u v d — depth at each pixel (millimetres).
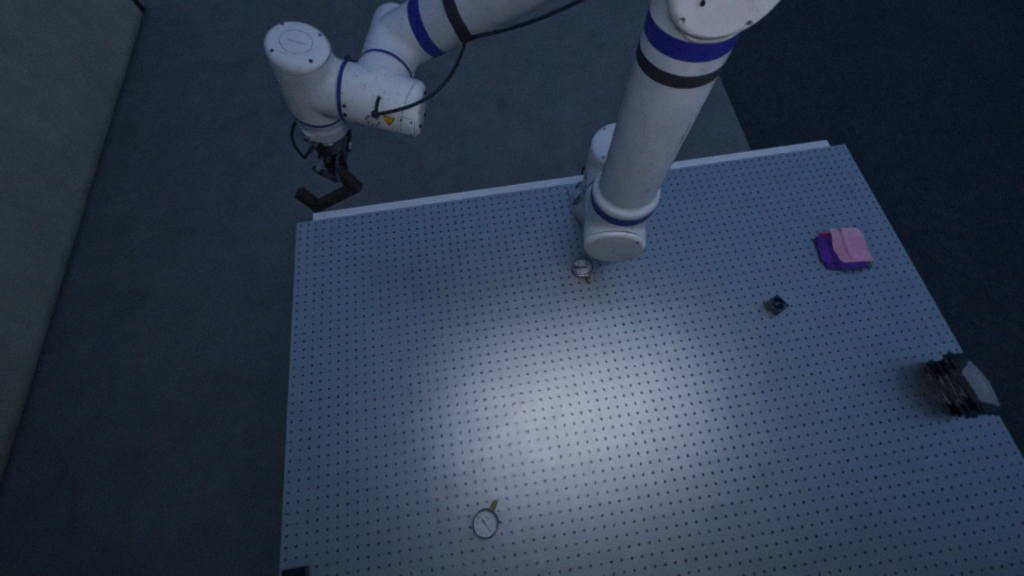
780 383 1071
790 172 1314
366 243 1245
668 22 499
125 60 2642
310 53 621
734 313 1144
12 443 1804
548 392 1073
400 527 965
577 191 1227
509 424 1045
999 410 947
